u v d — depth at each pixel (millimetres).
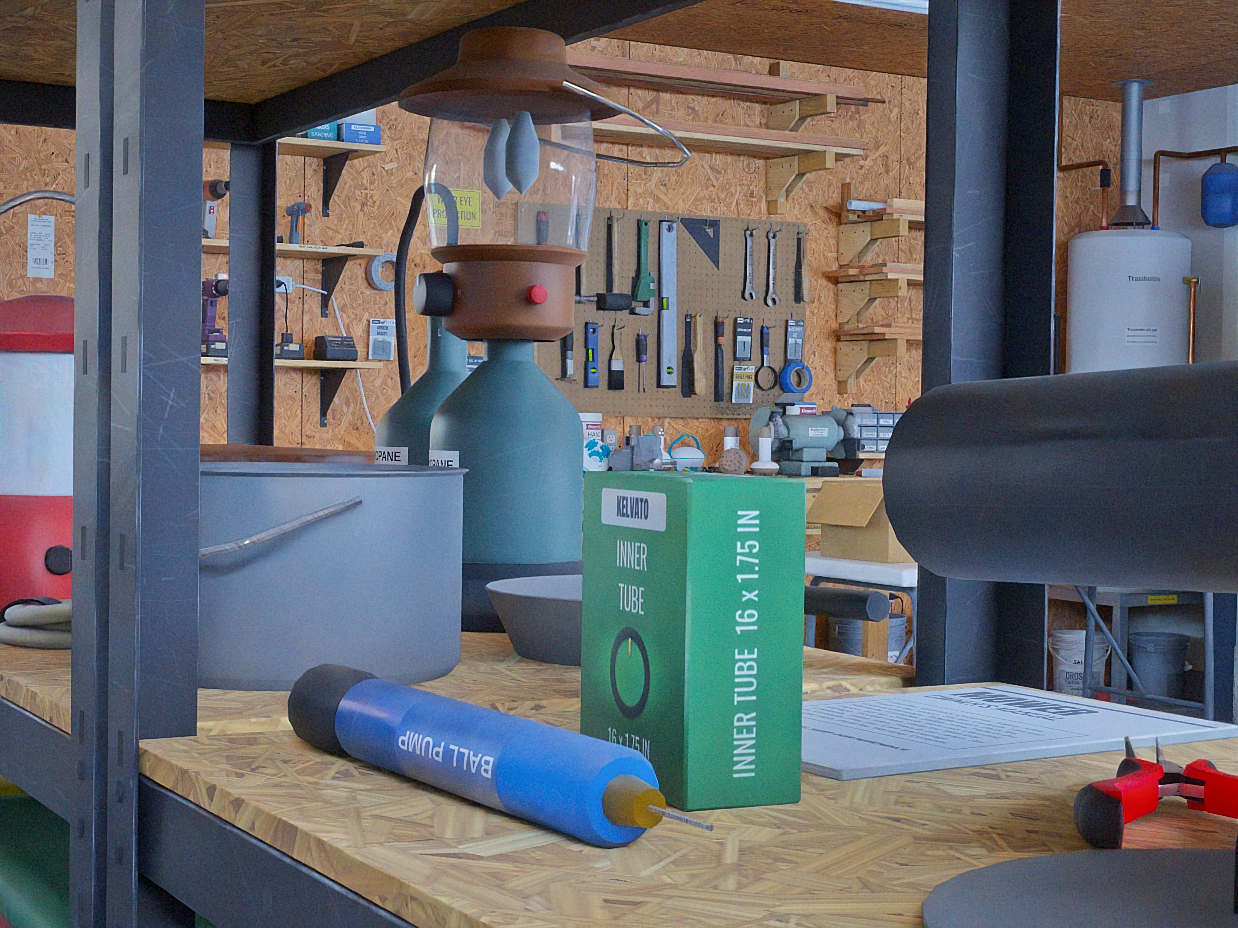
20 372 1190
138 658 752
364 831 616
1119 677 7497
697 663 654
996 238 999
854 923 512
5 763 961
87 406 810
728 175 7305
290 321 6477
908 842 613
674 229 7133
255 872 655
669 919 514
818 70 7492
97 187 797
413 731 677
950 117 1011
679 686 656
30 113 1814
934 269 1008
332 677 747
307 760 741
